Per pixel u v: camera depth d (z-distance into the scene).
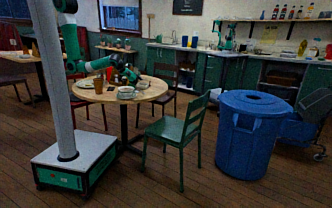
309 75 2.967
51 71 1.365
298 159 2.311
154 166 2.059
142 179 1.889
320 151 2.486
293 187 1.920
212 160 2.192
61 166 1.578
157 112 3.262
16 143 2.362
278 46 3.550
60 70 1.392
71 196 1.703
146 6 4.697
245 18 3.509
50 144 2.353
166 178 1.913
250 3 3.588
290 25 3.391
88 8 5.702
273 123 1.679
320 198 1.836
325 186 1.971
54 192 1.740
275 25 3.488
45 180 1.686
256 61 3.259
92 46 6.087
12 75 3.148
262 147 1.788
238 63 3.410
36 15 1.240
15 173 1.939
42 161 1.626
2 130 2.606
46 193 1.732
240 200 1.735
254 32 3.675
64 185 1.653
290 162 2.251
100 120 2.926
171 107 3.477
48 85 1.409
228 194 1.783
